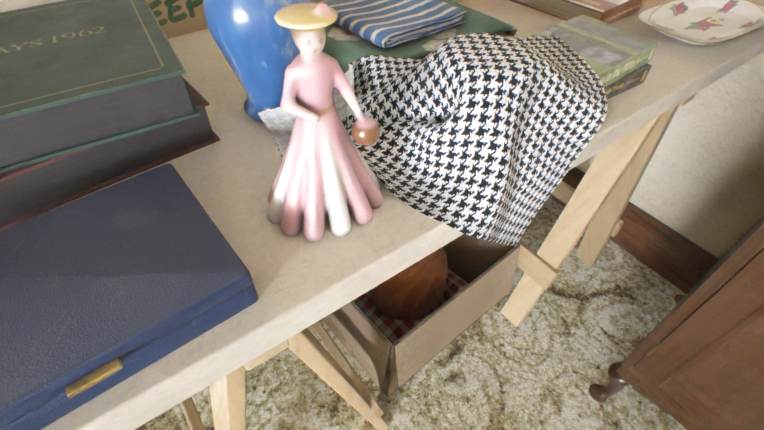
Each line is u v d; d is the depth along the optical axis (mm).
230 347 275
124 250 283
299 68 264
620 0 667
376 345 829
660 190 1147
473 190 360
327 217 356
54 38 390
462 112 345
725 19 687
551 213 1409
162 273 270
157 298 257
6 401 211
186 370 262
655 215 1190
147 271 271
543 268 972
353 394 638
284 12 246
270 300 298
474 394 984
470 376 1014
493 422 940
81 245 285
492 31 574
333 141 303
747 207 984
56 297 256
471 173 362
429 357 914
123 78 337
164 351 263
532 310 1146
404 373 865
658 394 818
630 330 1107
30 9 443
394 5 598
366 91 484
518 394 985
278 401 964
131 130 358
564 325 1115
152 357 259
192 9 597
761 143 907
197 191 376
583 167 1322
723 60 592
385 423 884
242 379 408
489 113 345
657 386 812
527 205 434
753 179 949
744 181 966
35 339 236
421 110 397
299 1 371
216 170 396
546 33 514
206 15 370
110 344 235
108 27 408
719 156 989
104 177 375
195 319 265
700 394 737
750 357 637
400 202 371
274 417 939
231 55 388
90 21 419
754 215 978
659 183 1141
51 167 340
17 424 219
